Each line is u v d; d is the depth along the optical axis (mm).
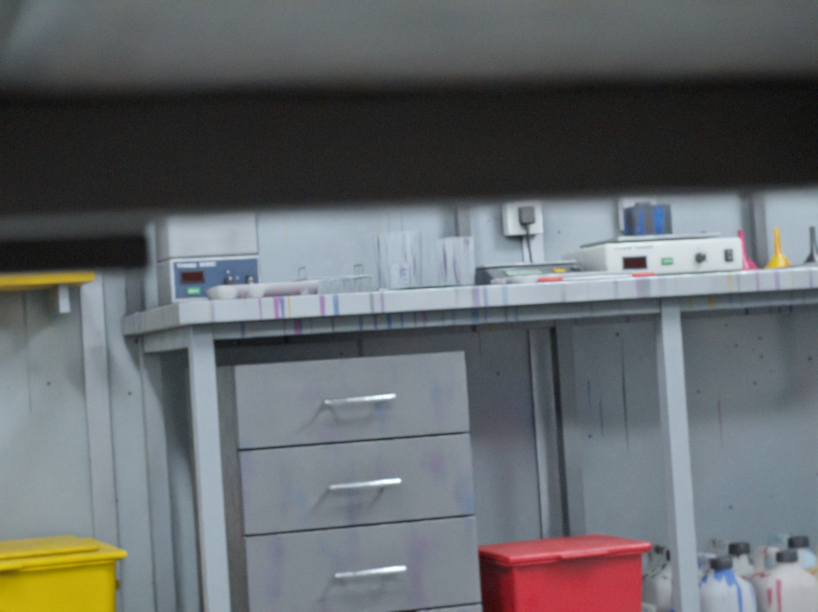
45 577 3702
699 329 4603
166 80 651
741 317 4636
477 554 3734
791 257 4683
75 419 4160
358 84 690
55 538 3994
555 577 3792
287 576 3622
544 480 4463
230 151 675
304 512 3637
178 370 4230
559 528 4469
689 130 728
